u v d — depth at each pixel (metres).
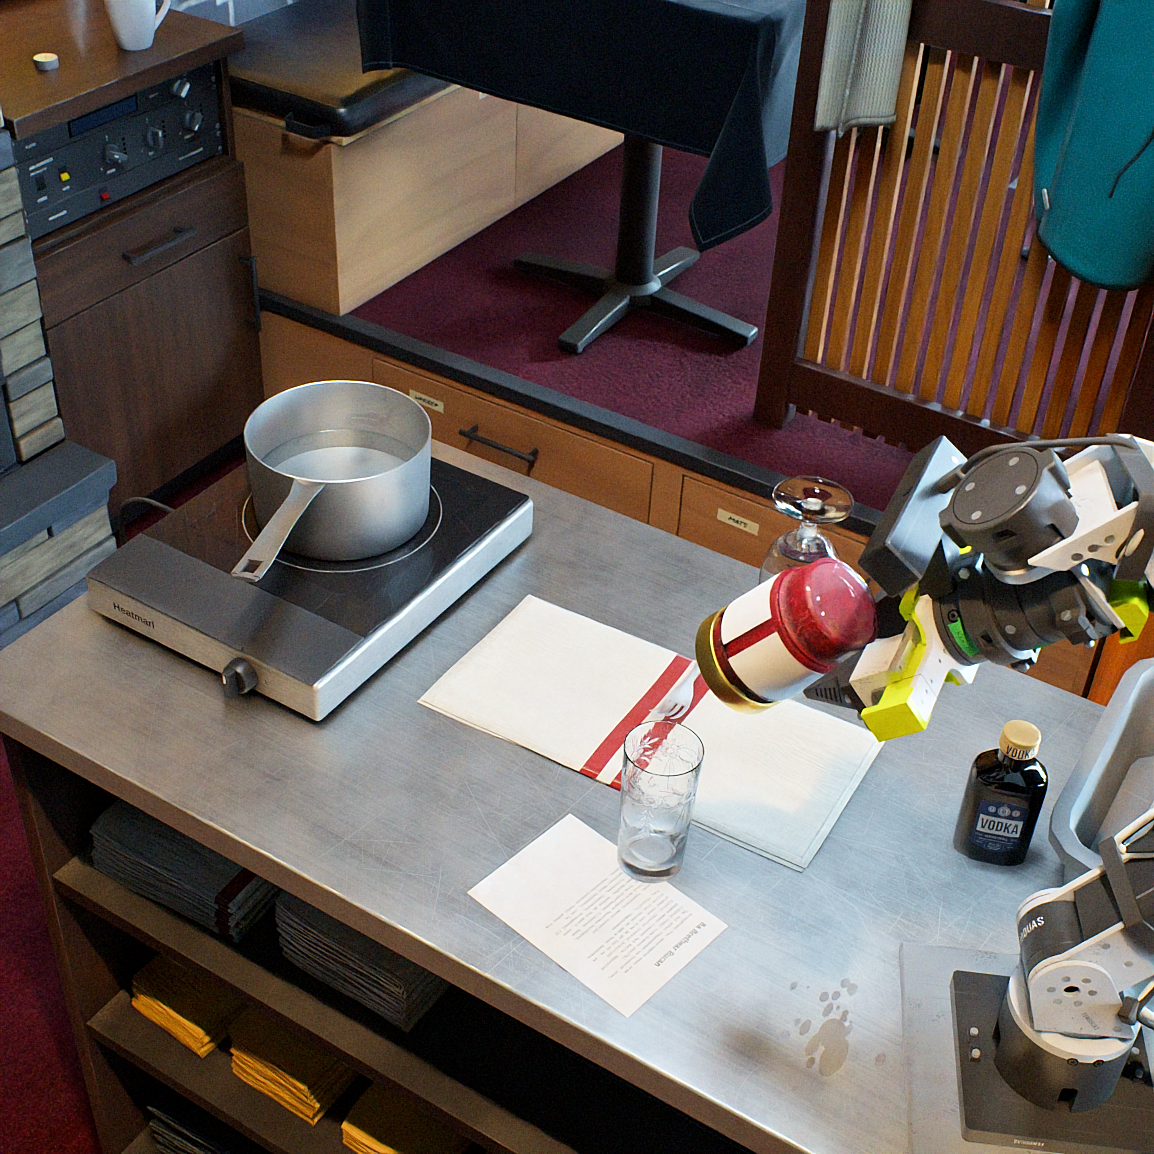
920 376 3.128
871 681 0.945
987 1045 1.200
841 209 2.687
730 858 1.372
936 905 1.342
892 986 1.273
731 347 3.180
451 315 3.226
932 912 1.336
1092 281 2.307
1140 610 0.901
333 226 3.076
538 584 1.660
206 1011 1.799
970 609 0.937
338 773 1.429
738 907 1.330
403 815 1.393
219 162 2.977
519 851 1.367
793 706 1.528
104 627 1.571
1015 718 1.533
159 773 1.418
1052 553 0.874
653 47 2.572
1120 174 2.207
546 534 1.729
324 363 3.255
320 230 3.100
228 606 1.513
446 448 1.852
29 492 2.690
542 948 1.285
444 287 3.318
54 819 1.649
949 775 1.467
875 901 1.343
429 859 1.354
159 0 3.095
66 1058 2.217
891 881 1.361
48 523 2.692
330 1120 1.747
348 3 3.328
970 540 0.891
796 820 1.407
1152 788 1.461
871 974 1.282
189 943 1.618
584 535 1.731
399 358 3.126
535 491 1.792
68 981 1.785
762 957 1.290
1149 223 2.239
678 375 3.084
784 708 1.525
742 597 1.046
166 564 1.558
